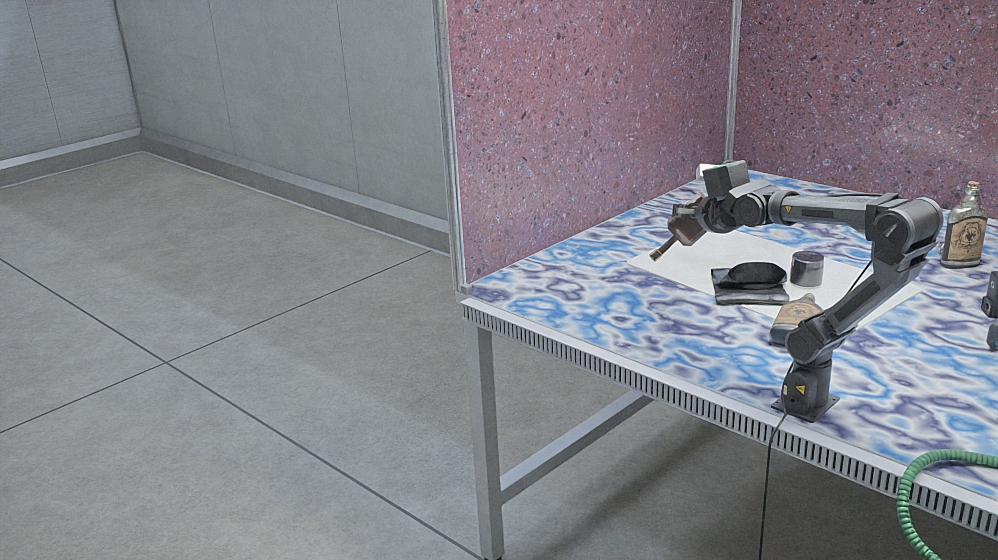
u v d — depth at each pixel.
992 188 2.330
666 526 2.550
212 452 2.987
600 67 2.293
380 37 4.257
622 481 2.742
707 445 2.885
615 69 2.338
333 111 4.706
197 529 2.640
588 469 2.803
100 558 2.548
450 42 1.921
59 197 5.478
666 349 1.827
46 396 3.366
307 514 2.676
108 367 3.542
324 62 4.618
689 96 2.610
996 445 1.488
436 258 4.350
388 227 4.631
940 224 1.366
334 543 2.556
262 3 4.817
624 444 2.912
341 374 3.403
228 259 4.468
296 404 3.228
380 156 4.561
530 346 1.957
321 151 4.902
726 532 2.515
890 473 1.445
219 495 2.779
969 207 2.032
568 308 2.014
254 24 4.935
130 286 4.233
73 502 2.784
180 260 4.488
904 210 1.343
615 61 2.330
